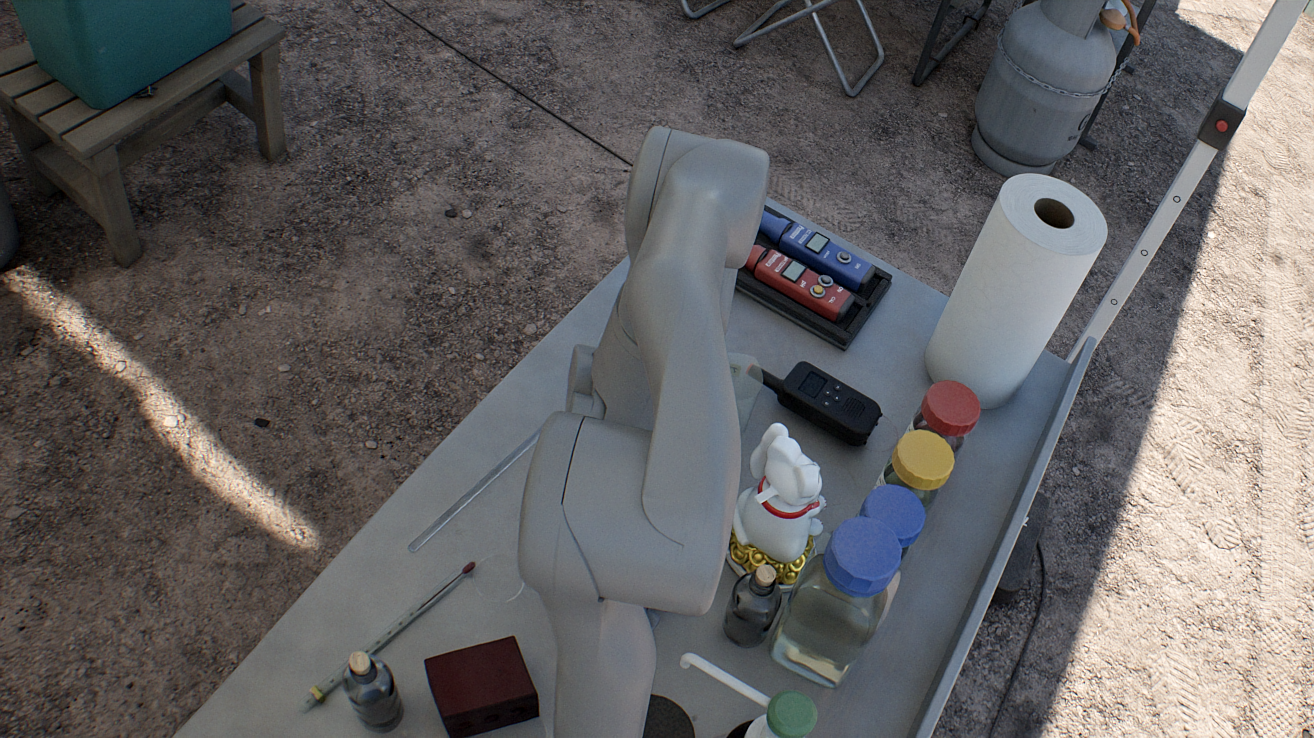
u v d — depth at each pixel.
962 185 2.653
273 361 1.598
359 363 1.674
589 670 0.380
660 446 0.345
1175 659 1.807
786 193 2.407
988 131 2.671
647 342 0.377
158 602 1.213
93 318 1.482
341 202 1.916
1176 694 1.750
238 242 1.740
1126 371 2.345
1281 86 3.771
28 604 1.139
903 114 2.799
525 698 0.646
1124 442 2.179
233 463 1.429
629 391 0.628
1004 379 1.037
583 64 2.508
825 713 0.768
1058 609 1.817
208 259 1.682
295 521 1.412
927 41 2.807
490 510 0.793
